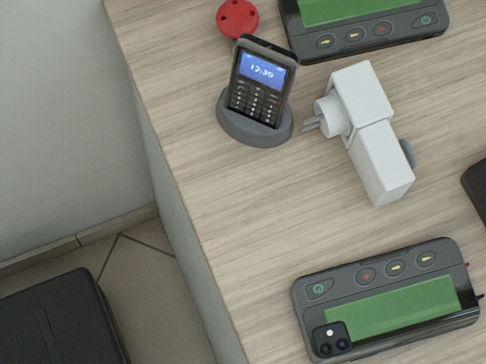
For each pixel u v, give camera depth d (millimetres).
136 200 1582
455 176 854
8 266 1606
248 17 863
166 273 1679
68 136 1189
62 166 1283
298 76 878
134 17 891
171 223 1392
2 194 1291
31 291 1404
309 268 826
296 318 813
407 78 880
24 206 1376
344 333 799
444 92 877
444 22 885
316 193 846
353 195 846
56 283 1408
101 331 1389
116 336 1467
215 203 841
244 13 863
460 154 860
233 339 1030
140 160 1394
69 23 915
